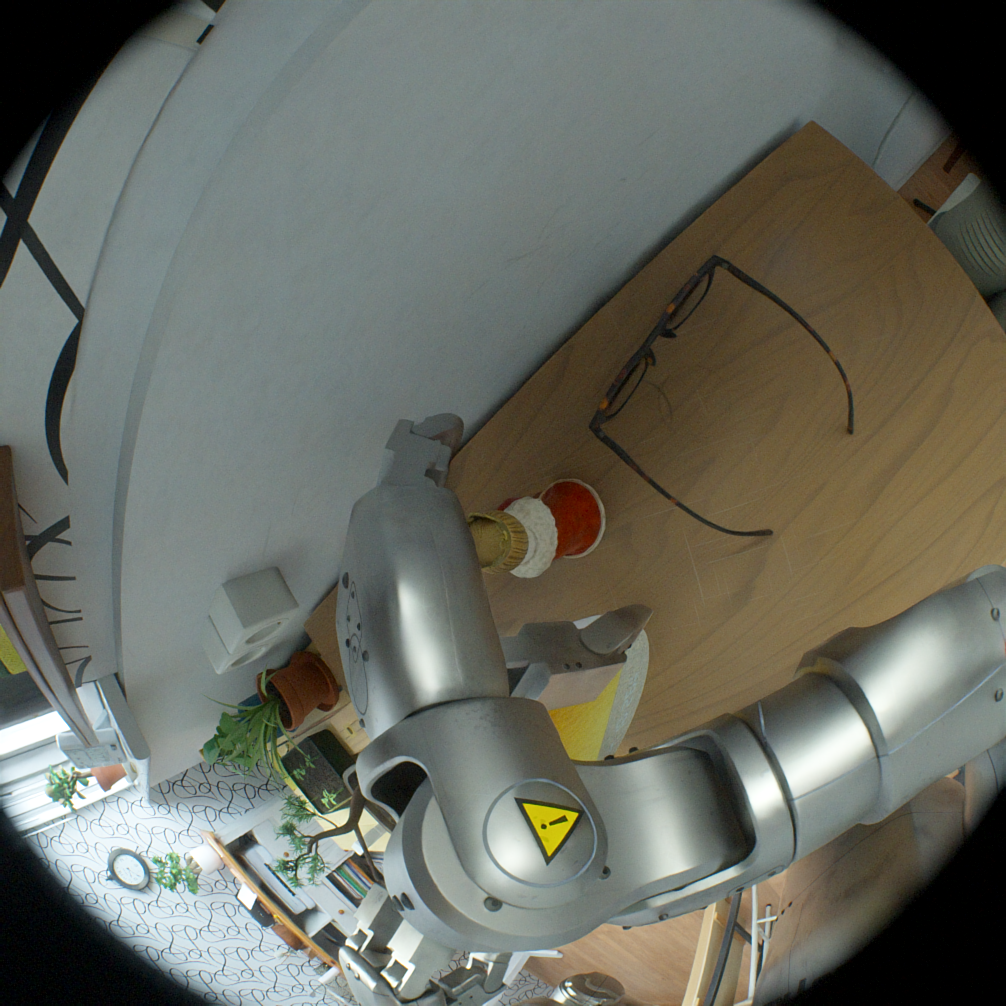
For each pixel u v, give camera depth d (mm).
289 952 1157
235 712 916
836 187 187
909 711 66
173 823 1391
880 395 207
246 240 107
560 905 61
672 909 68
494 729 92
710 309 259
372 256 150
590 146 154
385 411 261
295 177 98
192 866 1197
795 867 215
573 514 291
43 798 569
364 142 101
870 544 223
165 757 864
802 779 73
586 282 273
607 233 231
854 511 227
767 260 231
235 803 1754
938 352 175
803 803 69
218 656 328
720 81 134
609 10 81
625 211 218
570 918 59
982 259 207
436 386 276
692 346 270
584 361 309
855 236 191
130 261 94
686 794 88
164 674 361
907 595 208
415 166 122
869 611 225
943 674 65
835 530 236
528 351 315
